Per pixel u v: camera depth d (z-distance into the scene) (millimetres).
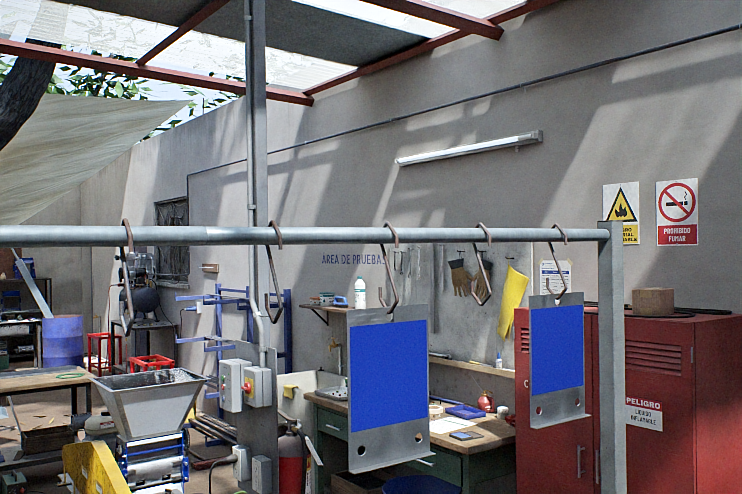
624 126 3318
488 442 3372
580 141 3530
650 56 3200
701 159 3008
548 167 3703
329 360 5576
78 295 12603
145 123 7735
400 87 4751
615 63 3354
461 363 4101
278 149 6239
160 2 3869
